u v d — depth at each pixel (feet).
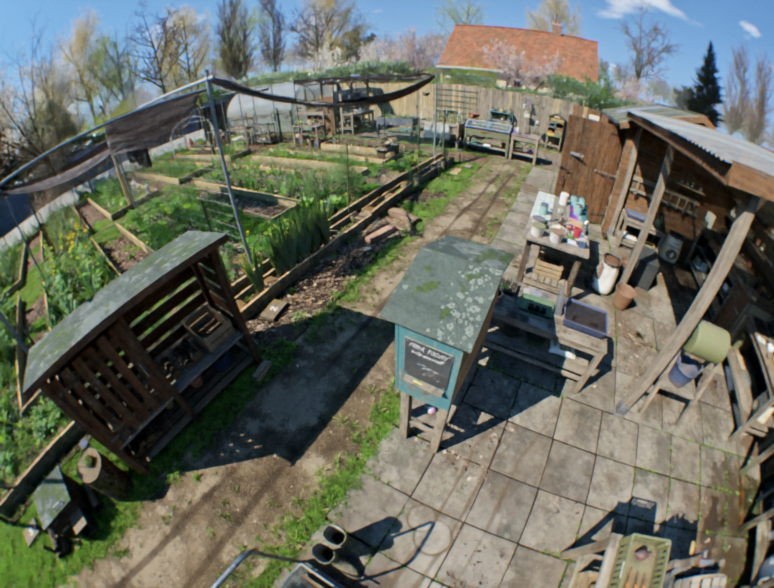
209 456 6.793
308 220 12.475
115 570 3.613
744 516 3.052
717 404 6.460
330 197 17.419
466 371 5.941
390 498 6.207
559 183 15.711
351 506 6.058
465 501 6.036
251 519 5.645
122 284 5.548
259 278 11.345
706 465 5.050
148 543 4.551
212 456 6.811
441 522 5.691
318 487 6.416
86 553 3.553
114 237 17.534
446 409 5.596
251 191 19.785
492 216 16.736
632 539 2.866
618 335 9.636
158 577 3.923
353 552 5.031
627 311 10.577
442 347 4.655
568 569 4.292
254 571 4.640
